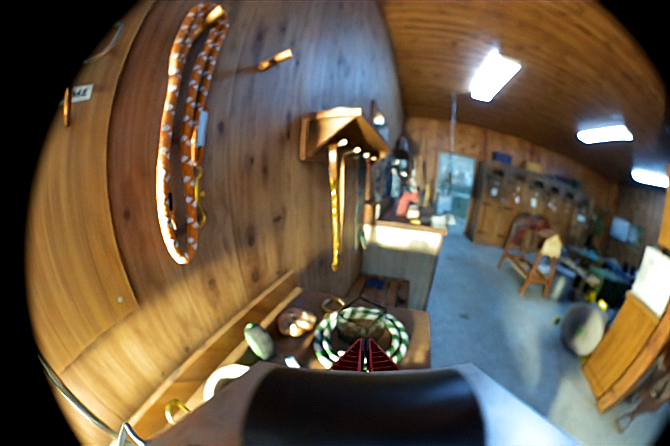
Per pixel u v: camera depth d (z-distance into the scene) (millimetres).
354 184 1114
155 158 141
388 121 1917
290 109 415
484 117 3004
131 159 102
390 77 1647
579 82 655
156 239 174
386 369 108
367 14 606
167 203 145
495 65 1186
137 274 143
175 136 161
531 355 1192
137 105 72
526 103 1789
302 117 471
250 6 114
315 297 549
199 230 258
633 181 1509
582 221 3008
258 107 308
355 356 127
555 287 1983
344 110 444
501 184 3573
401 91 2641
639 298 432
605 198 2938
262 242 443
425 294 1596
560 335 1328
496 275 2671
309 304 516
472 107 2701
